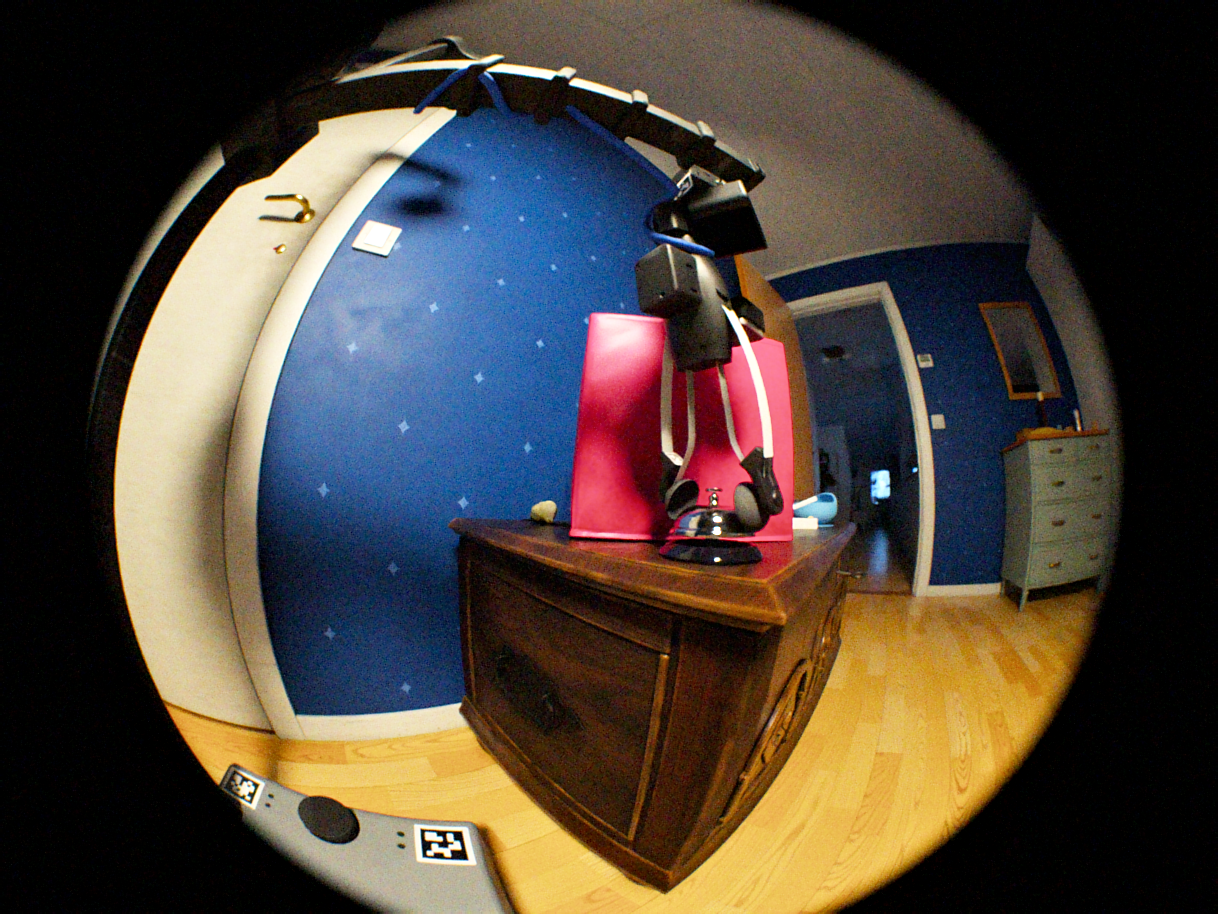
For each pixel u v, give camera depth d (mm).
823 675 517
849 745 335
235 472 262
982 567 822
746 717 146
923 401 1221
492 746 350
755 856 136
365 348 436
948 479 1089
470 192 549
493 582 389
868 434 6182
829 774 274
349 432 423
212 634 173
